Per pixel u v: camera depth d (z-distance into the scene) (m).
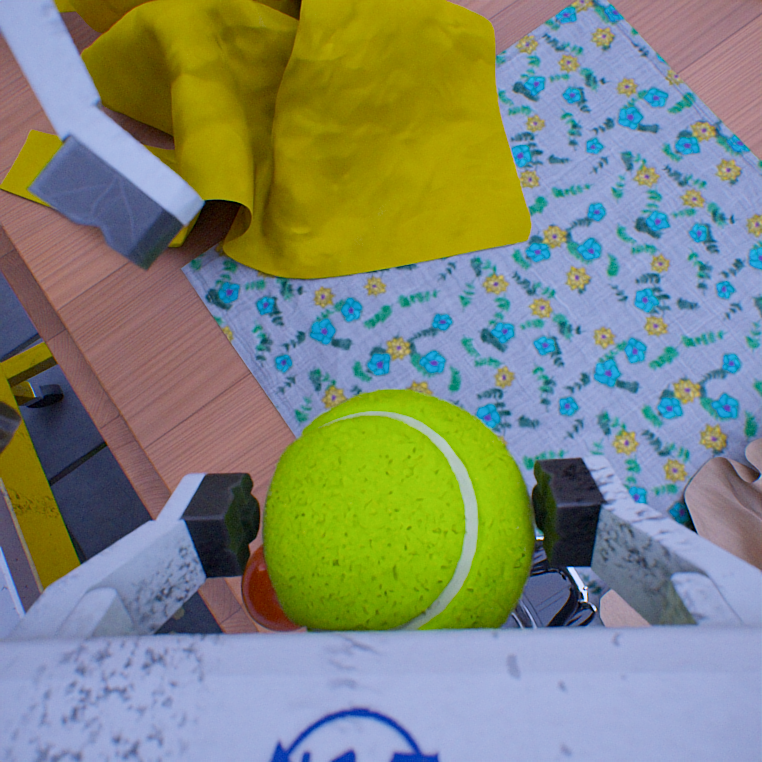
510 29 0.308
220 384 0.278
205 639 0.062
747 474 0.239
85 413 1.038
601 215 0.284
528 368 0.271
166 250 0.293
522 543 0.097
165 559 0.092
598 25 0.305
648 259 0.278
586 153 0.291
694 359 0.268
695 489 0.254
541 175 0.290
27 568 0.249
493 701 0.051
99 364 0.283
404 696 0.052
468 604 0.088
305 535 0.092
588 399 0.267
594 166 0.289
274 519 0.100
